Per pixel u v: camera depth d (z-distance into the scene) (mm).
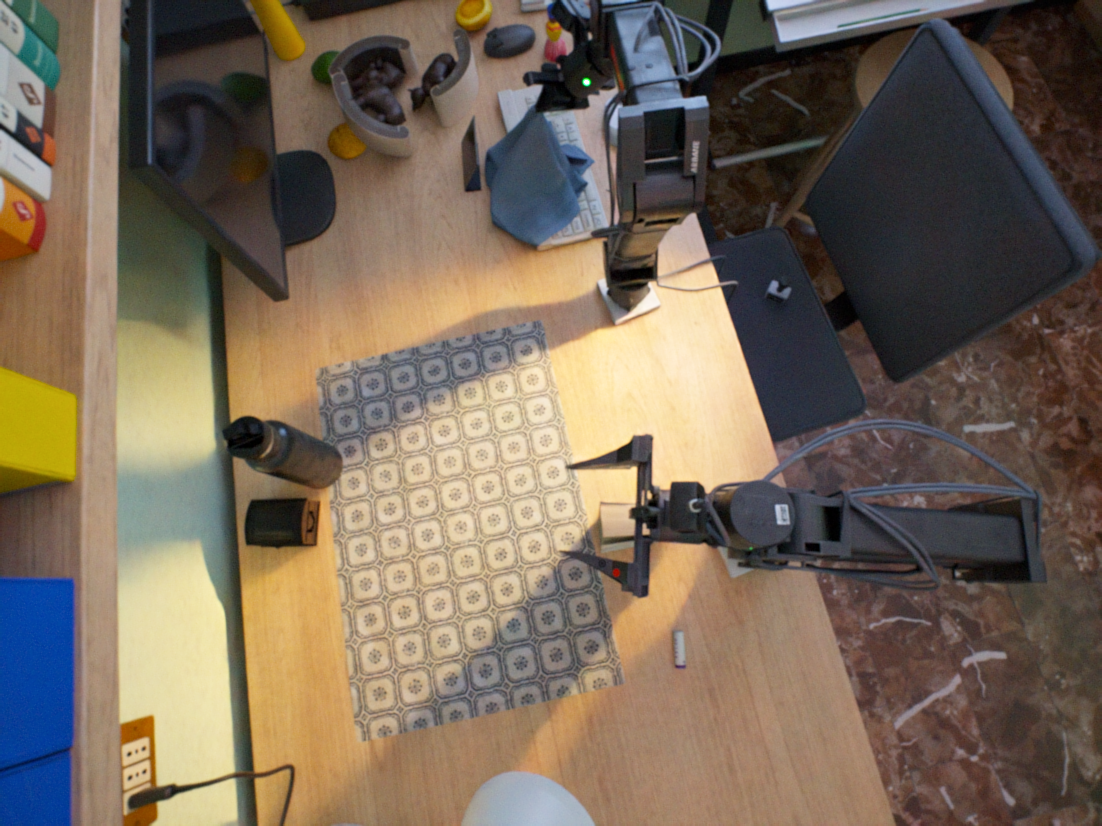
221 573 928
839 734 809
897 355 1066
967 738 1439
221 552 941
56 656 283
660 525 613
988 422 1652
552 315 1008
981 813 1393
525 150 967
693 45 1908
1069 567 1534
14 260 361
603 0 662
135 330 851
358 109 1027
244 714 903
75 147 383
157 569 788
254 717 856
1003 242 803
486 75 1159
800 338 1255
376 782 824
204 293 1062
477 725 837
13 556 309
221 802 806
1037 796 1395
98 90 402
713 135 1966
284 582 908
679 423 943
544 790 544
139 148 631
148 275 910
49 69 392
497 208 1038
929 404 1675
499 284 1029
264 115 988
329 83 1176
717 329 984
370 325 1021
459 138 1120
